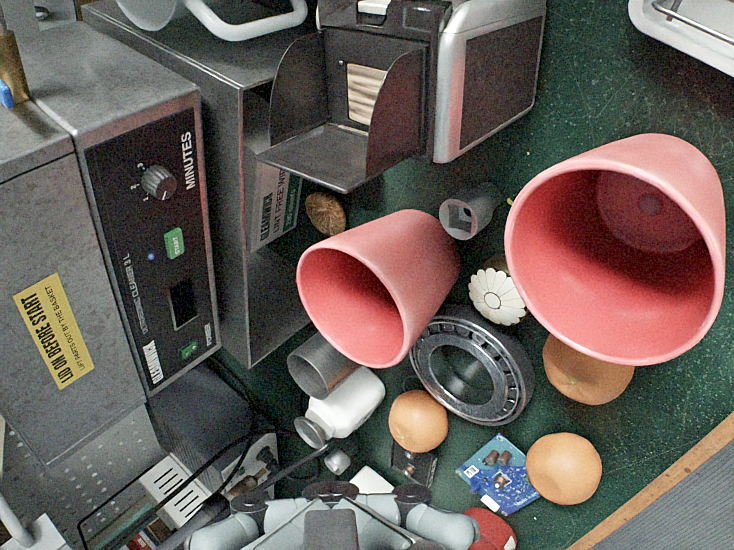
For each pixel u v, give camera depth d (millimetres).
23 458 791
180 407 858
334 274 438
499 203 374
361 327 439
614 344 264
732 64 224
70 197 284
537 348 418
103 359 376
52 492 895
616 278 299
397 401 528
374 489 679
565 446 408
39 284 296
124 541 1397
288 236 571
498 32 246
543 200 269
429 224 409
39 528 536
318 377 546
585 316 282
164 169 319
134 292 366
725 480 1235
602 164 214
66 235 295
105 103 290
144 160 312
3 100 235
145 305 382
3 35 255
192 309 428
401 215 415
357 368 530
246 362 510
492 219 386
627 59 270
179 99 309
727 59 225
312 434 559
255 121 458
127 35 367
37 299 300
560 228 296
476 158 369
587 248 308
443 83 231
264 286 594
